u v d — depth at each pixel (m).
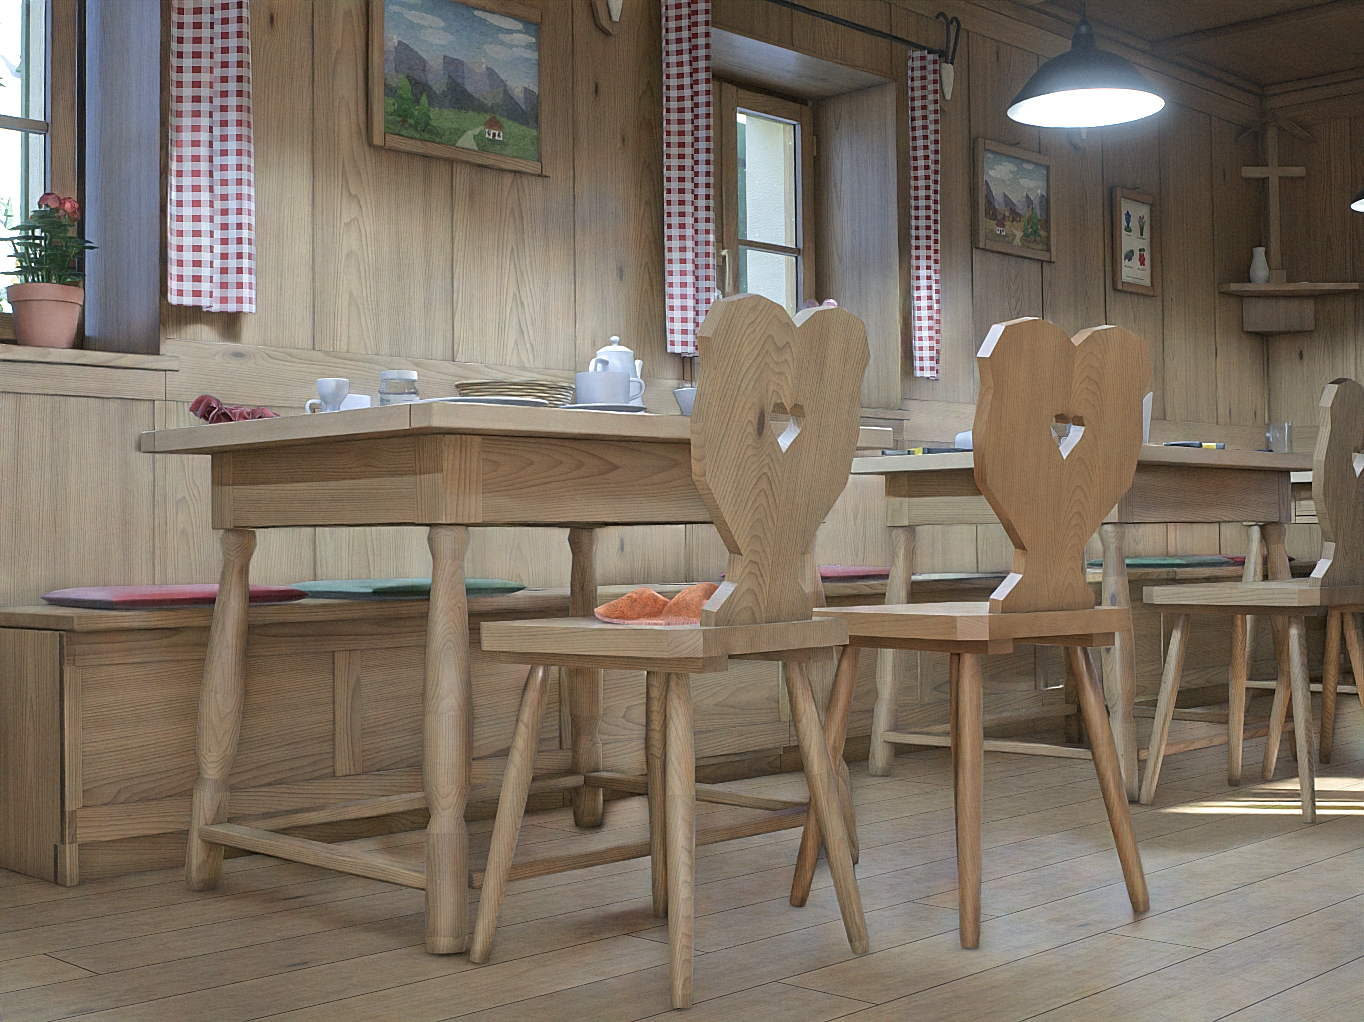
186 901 2.755
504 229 4.095
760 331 2.166
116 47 3.584
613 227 4.348
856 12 5.065
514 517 2.520
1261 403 6.837
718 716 4.016
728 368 2.130
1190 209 6.464
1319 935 2.425
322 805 3.039
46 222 3.422
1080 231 5.909
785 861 3.052
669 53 4.430
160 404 3.444
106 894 2.814
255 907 2.706
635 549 4.376
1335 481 3.431
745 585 2.212
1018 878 2.870
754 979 2.232
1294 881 2.806
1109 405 2.534
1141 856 3.050
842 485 2.337
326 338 3.727
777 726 4.152
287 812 2.963
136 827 2.968
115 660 2.949
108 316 3.595
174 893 2.819
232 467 2.824
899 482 4.124
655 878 2.591
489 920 2.329
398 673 3.376
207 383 3.519
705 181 4.481
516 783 2.333
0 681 3.060
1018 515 2.450
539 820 3.534
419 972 2.286
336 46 3.768
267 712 3.165
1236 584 3.720
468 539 2.467
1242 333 6.736
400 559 3.859
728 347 2.125
